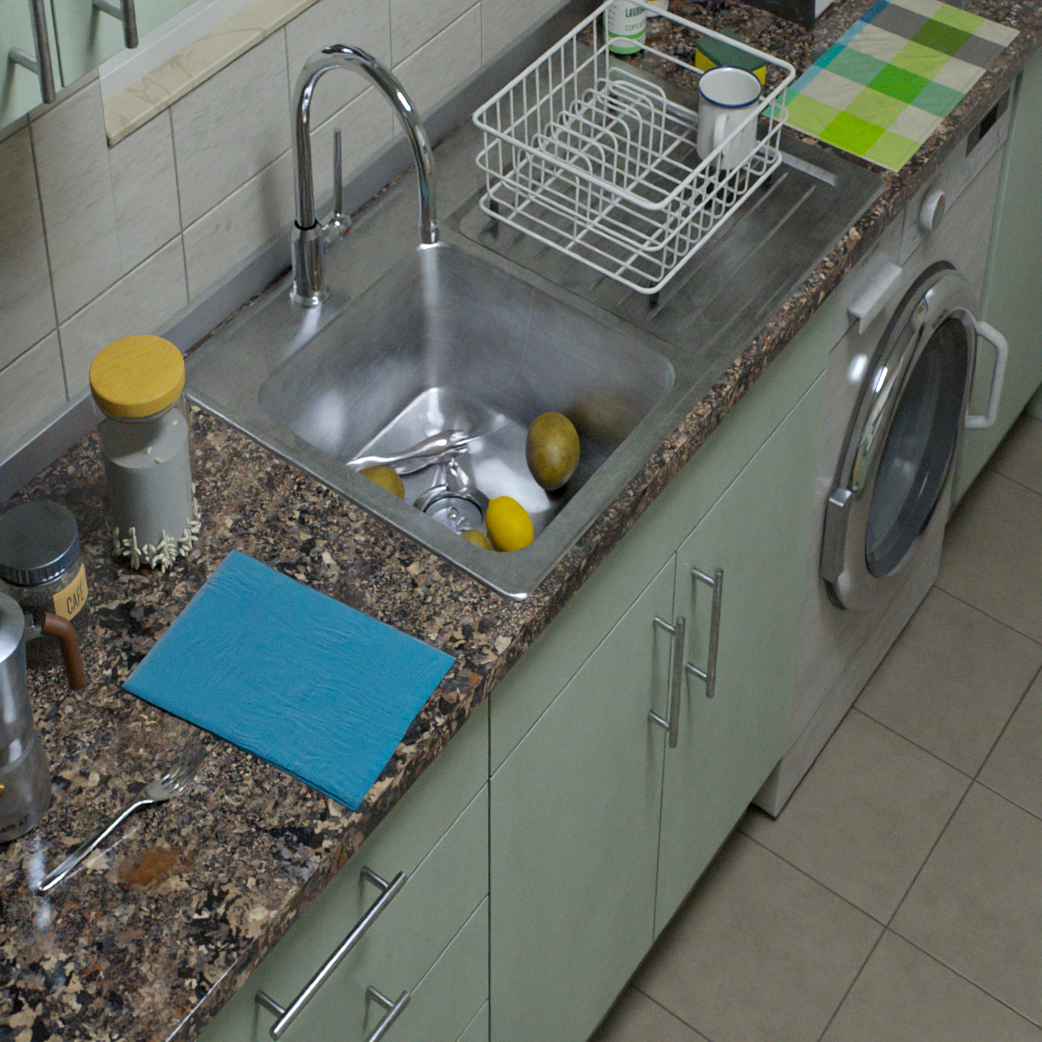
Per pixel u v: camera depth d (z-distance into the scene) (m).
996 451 3.722
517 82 2.505
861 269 2.639
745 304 2.396
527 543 2.324
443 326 2.532
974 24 2.873
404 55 2.548
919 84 2.756
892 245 2.714
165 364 1.992
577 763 2.312
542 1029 2.473
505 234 2.506
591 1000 2.591
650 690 2.438
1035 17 2.889
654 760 2.522
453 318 2.523
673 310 2.397
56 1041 1.669
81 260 2.149
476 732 2.059
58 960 1.726
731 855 3.048
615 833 2.483
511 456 2.482
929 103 2.722
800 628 2.892
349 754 1.886
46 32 1.493
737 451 2.443
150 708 1.931
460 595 2.044
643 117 2.697
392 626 2.012
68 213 2.110
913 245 2.789
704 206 2.553
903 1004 2.863
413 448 2.451
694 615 2.488
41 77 1.508
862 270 2.644
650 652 2.400
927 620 3.408
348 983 1.984
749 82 2.568
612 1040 2.815
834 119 2.692
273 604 2.029
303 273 2.363
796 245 2.489
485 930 2.232
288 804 1.848
